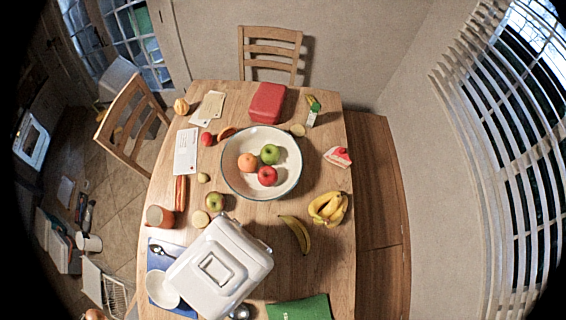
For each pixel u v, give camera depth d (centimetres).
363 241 84.0
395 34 96.3
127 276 69.0
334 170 71.5
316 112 71.4
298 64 126.5
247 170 59.9
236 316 36.3
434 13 69.9
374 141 120.7
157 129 144.6
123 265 73.1
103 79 71.2
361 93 148.9
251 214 57.9
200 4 79.6
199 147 67.5
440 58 73.9
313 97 91.3
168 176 58.5
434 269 58.5
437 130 79.9
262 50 105.3
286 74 135.0
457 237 52.4
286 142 68.5
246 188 60.3
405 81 110.9
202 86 85.4
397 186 104.5
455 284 40.7
